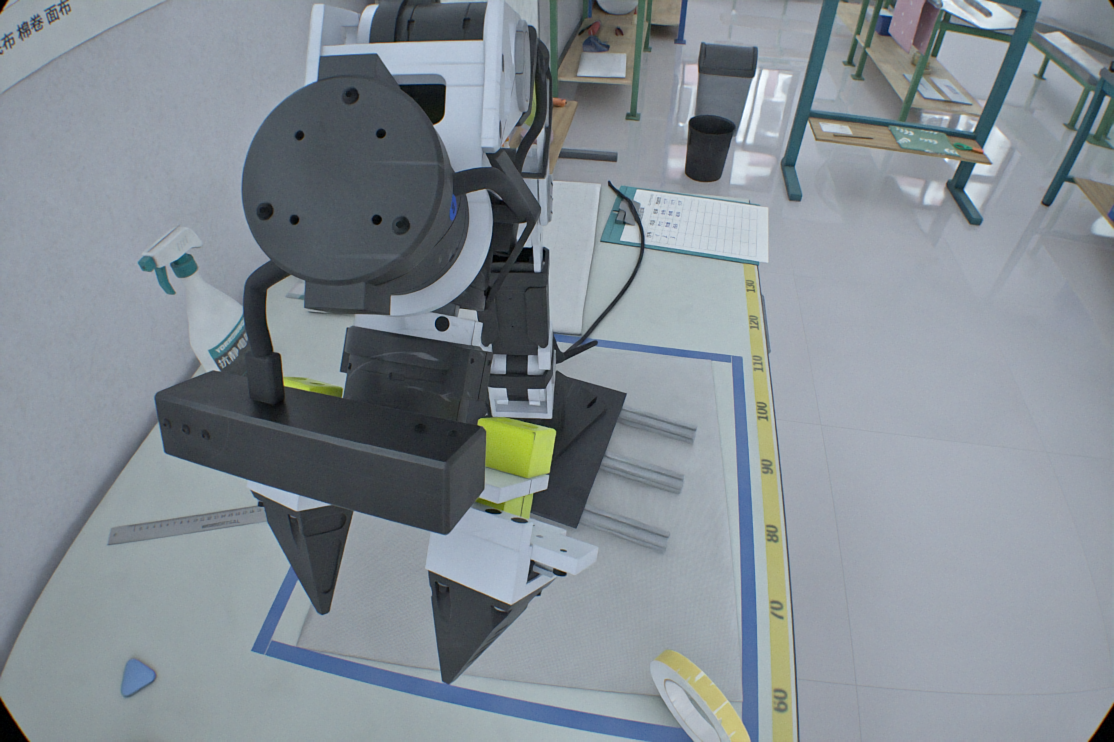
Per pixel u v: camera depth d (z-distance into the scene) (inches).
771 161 120.34
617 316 38.86
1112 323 84.30
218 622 24.46
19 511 24.70
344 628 24.43
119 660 22.90
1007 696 47.38
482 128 7.95
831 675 50.34
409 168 6.12
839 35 190.29
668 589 25.69
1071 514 60.56
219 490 29.39
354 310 6.40
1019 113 147.06
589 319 38.67
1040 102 155.35
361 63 6.20
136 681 22.16
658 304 39.70
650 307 39.48
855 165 119.81
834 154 123.27
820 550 59.29
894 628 53.06
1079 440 68.04
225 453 7.53
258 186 6.19
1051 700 46.32
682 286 41.07
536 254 20.09
